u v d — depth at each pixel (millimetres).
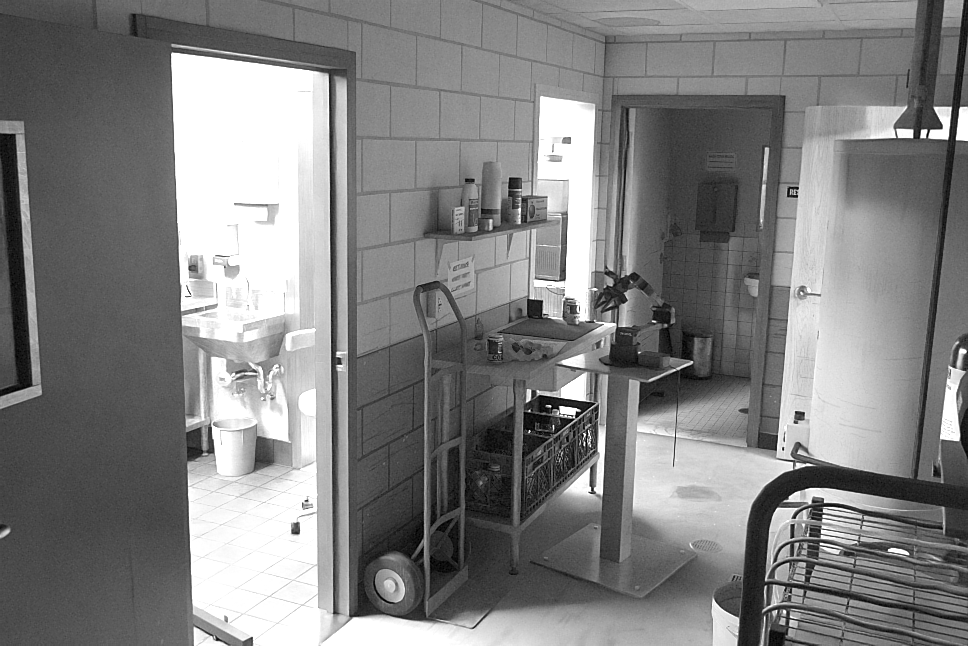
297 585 3868
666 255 7649
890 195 2985
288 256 5053
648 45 5664
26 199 1984
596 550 4236
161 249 2447
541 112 9768
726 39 5474
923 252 2971
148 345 2425
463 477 3834
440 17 3841
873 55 5168
